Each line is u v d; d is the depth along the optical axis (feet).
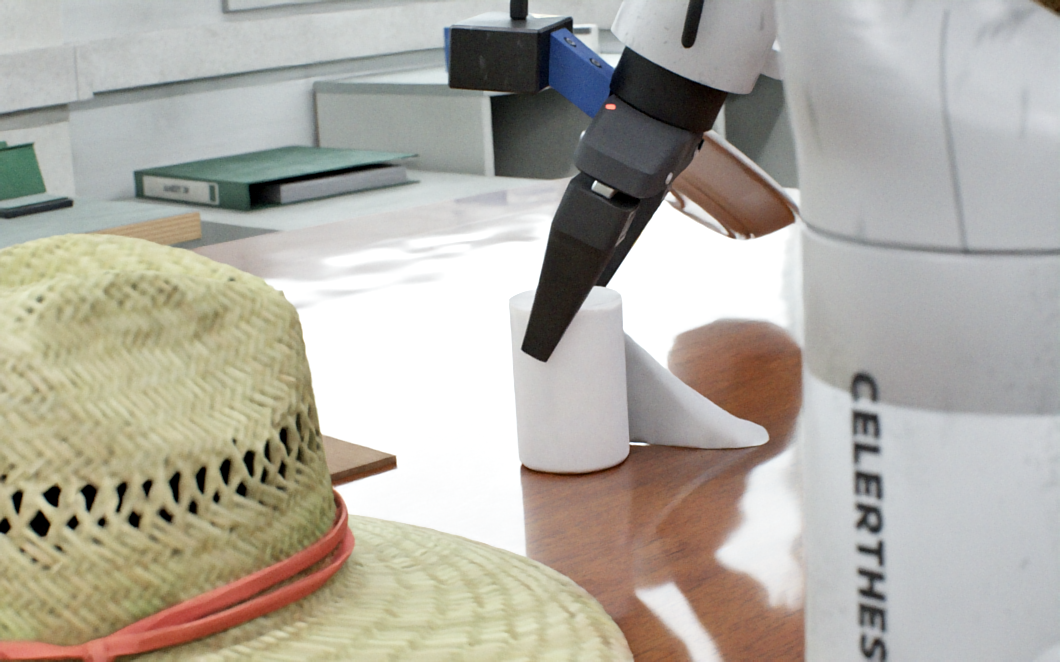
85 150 8.281
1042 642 1.054
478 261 4.910
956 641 1.073
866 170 1.050
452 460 3.038
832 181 1.081
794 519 2.625
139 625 1.824
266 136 9.035
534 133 9.279
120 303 1.884
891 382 1.067
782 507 2.683
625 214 2.665
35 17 7.564
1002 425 1.031
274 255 5.215
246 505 1.904
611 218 2.664
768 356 3.637
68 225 5.680
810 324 1.144
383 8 9.370
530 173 9.360
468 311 4.255
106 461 1.815
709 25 2.651
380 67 9.511
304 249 5.287
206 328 1.947
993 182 1.000
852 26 1.020
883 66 1.016
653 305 4.200
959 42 1.016
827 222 1.096
